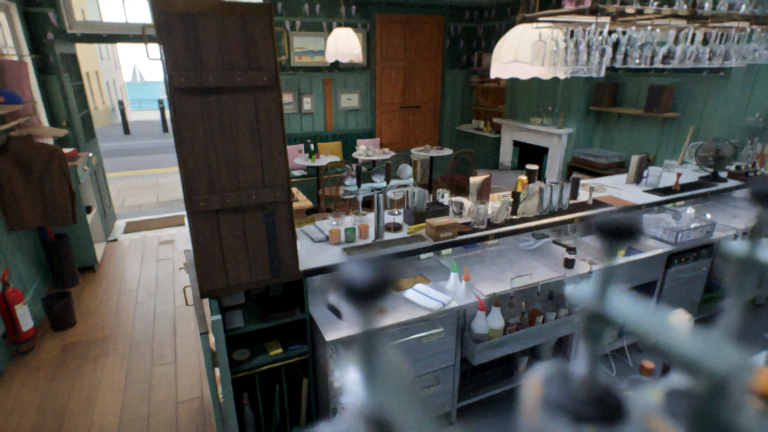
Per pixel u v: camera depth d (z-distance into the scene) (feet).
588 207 9.046
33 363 9.800
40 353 10.133
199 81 5.187
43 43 15.747
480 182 8.737
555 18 7.933
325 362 6.446
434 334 7.036
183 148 5.321
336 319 6.697
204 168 5.468
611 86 15.870
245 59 5.388
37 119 13.032
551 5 17.115
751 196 0.905
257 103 5.558
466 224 8.154
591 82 16.522
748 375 0.595
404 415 0.512
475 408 8.437
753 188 0.900
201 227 5.609
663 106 14.286
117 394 8.868
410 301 7.185
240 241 5.854
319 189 18.943
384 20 20.467
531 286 7.645
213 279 5.817
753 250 0.942
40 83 15.558
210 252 5.724
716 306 10.965
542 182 17.764
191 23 5.069
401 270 8.247
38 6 15.377
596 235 0.720
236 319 6.535
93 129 16.869
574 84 16.670
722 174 11.668
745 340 10.454
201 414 8.339
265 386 8.102
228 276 5.891
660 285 9.506
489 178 8.848
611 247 0.721
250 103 5.524
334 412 7.472
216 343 5.598
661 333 0.663
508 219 8.394
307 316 6.749
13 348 10.173
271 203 5.913
